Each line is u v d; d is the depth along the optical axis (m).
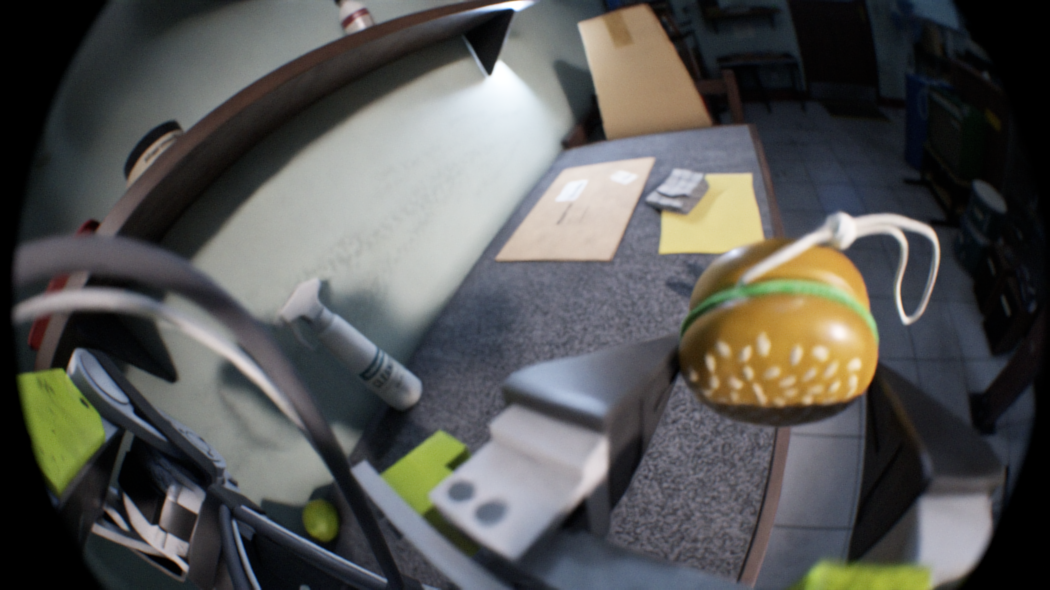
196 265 0.262
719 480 0.227
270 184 0.340
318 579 0.088
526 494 0.051
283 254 0.369
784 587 0.453
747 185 0.461
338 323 0.373
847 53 1.358
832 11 1.133
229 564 0.055
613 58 0.640
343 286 0.451
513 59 0.732
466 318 0.552
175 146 0.133
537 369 0.077
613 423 0.057
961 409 0.324
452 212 0.619
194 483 0.081
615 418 0.057
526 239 0.633
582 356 0.085
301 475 0.374
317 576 0.089
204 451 0.105
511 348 0.457
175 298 0.237
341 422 0.442
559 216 0.640
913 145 0.867
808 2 1.234
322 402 0.418
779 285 0.054
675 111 0.682
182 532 0.062
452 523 0.054
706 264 0.399
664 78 0.626
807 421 0.062
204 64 0.199
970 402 0.295
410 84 0.505
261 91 0.190
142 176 0.111
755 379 0.058
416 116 0.528
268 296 0.353
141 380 0.185
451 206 0.616
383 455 0.416
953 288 0.537
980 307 0.371
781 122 1.950
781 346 0.051
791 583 0.449
